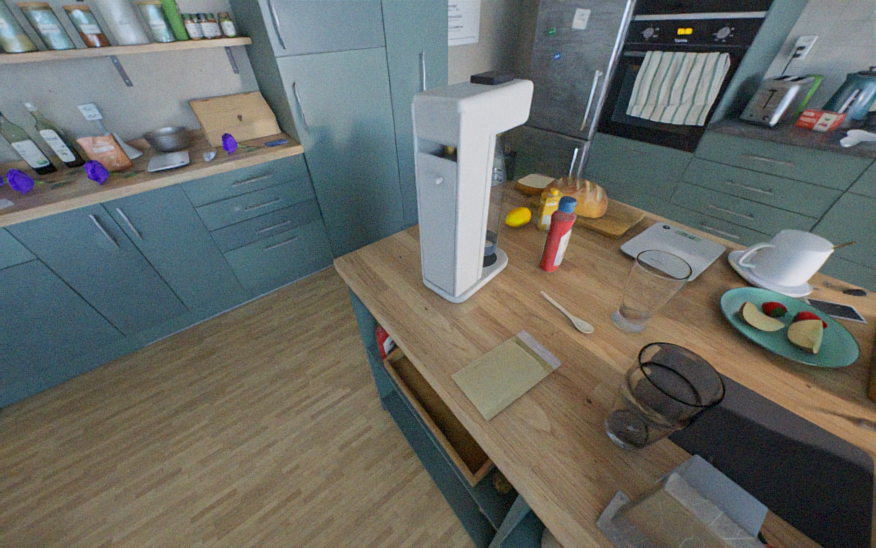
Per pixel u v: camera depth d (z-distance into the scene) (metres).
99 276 1.431
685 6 1.516
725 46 1.466
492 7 2.560
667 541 0.318
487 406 0.502
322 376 1.576
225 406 1.474
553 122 2.254
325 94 1.599
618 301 0.676
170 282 1.626
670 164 1.835
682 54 1.552
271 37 1.354
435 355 0.589
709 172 1.706
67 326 1.454
